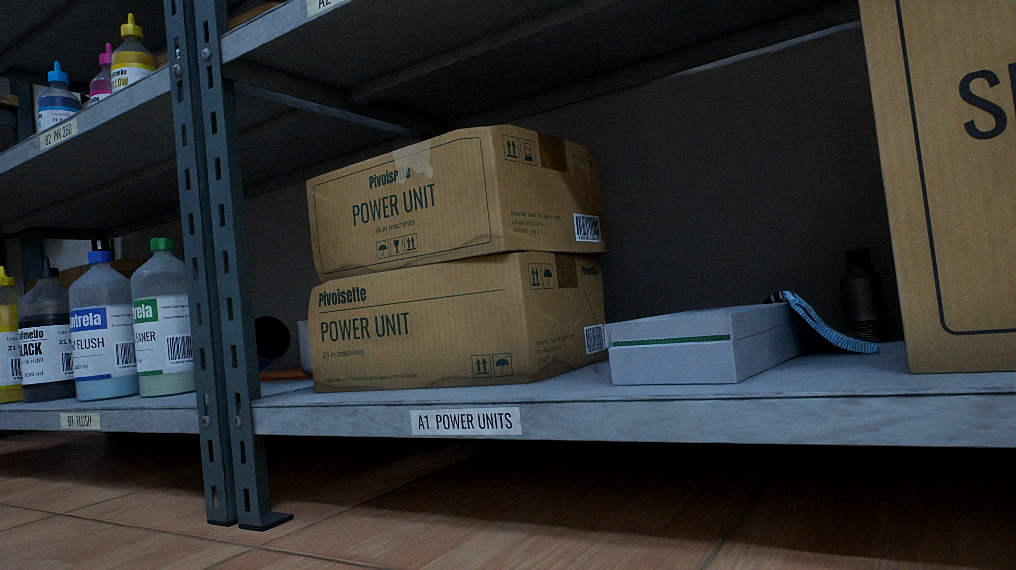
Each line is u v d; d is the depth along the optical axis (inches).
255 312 54.80
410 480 31.59
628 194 36.72
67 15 50.48
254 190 52.27
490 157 22.66
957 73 15.11
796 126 31.95
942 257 15.35
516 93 37.60
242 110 35.51
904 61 15.70
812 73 31.52
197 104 28.02
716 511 22.48
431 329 24.53
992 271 14.81
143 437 57.60
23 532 29.53
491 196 22.75
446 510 26.02
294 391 30.72
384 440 43.27
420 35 28.58
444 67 30.71
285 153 44.83
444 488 29.42
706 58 32.79
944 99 15.26
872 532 19.18
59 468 45.91
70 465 46.69
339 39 28.10
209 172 27.13
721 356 17.55
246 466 26.13
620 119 36.90
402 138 43.75
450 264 24.08
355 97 33.82
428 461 35.40
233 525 27.11
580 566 19.04
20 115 74.75
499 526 23.38
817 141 31.46
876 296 23.67
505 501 26.39
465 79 34.50
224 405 27.45
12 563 25.09
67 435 65.18
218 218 26.85
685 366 18.20
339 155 46.86
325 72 31.53
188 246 28.03
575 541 21.09
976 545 17.52
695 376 18.03
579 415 18.23
